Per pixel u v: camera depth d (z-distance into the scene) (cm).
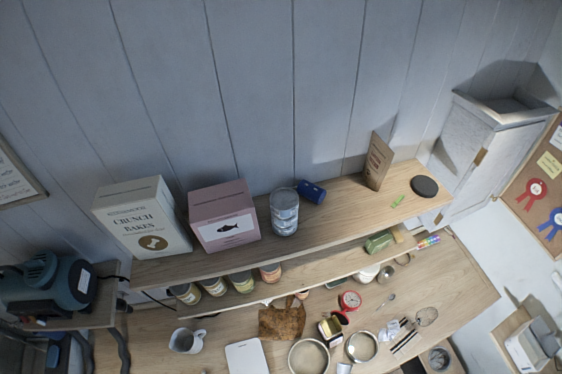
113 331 83.7
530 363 55.3
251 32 37.8
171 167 52.6
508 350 67.6
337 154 65.4
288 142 57.5
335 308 103.7
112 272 66.0
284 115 51.9
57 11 24.2
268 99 48.1
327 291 110.4
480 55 54.0
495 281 100.4
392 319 97.1
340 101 53.4
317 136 58.9
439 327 90.8
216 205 47.9
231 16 34.9
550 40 54.4
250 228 52.0
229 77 42.4
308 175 67.9
